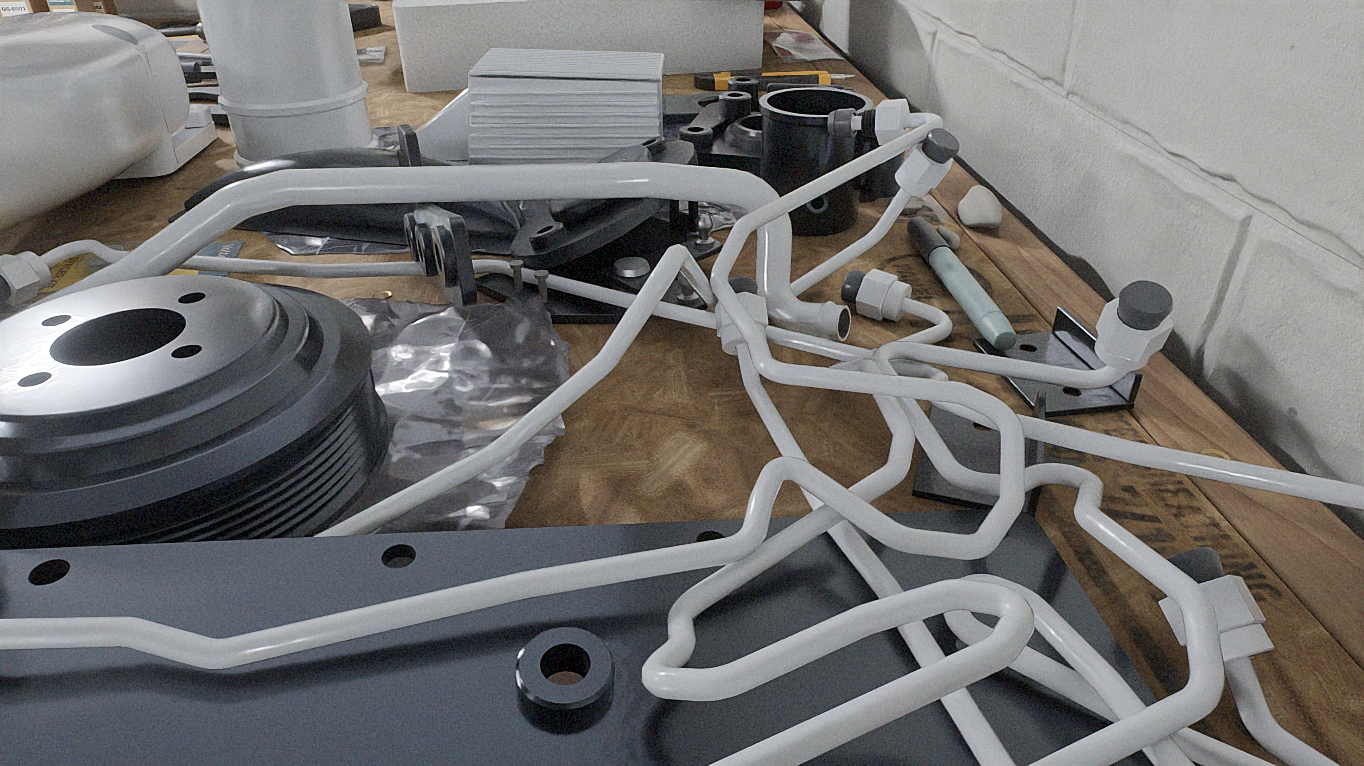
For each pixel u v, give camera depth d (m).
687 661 0.214
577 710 0.207
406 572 0.242
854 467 0.322
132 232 0.522
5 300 0.410
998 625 0.191
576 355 0.393
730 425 0.345
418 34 0.771
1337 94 0.321
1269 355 0.361
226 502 0.266
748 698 0.217
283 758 0.196
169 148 0.589
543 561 0.249
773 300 0.400
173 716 0.202
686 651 0.213
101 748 0.194
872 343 0.399
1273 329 0.358
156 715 0.202
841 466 0.322
